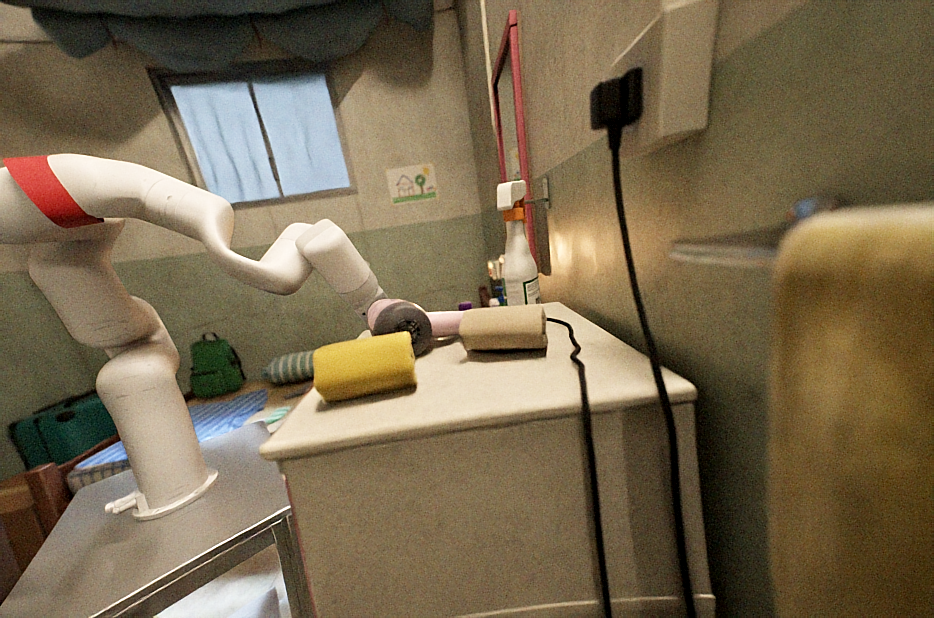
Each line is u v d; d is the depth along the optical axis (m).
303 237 0.609
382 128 2.081
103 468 1.620
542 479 0.340
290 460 0.333
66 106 2.062
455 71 2.027
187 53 1.858
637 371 0.357
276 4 1.705
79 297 0.667
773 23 0.244
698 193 0.313
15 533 1.679
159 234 2.194
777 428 0.175
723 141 0.283
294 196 2.178
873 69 0.200
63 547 0.727
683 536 0.338
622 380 0.343
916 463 0.129
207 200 0.620
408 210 2.176
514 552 0.356
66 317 0.672
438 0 1.964
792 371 0.161
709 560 0.397
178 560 0.630
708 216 0.305
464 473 0.338
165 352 0.780
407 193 2.154
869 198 0.204
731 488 0.337
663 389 0.312
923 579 0.138
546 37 0.635
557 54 0.592
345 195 2.173
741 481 0.323
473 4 1.384
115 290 0.699
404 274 2.258
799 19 0.230
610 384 0.338
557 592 0.365
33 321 2.179
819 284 0.145
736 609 0.375
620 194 0.337
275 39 1.863
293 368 2.114
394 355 0.372
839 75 0.212
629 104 0.314
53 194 0.543
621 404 0.321
